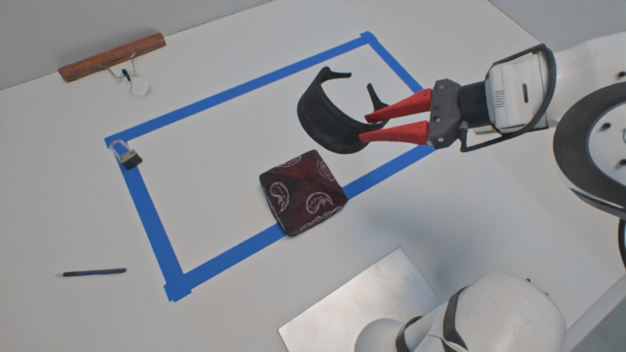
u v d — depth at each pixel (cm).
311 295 69.6
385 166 85.6
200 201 77.7
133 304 66.5
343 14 112.6
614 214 28.0
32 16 79.6
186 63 97.4
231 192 79.3
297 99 94.0
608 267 77.0
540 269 75.6
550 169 88.6
